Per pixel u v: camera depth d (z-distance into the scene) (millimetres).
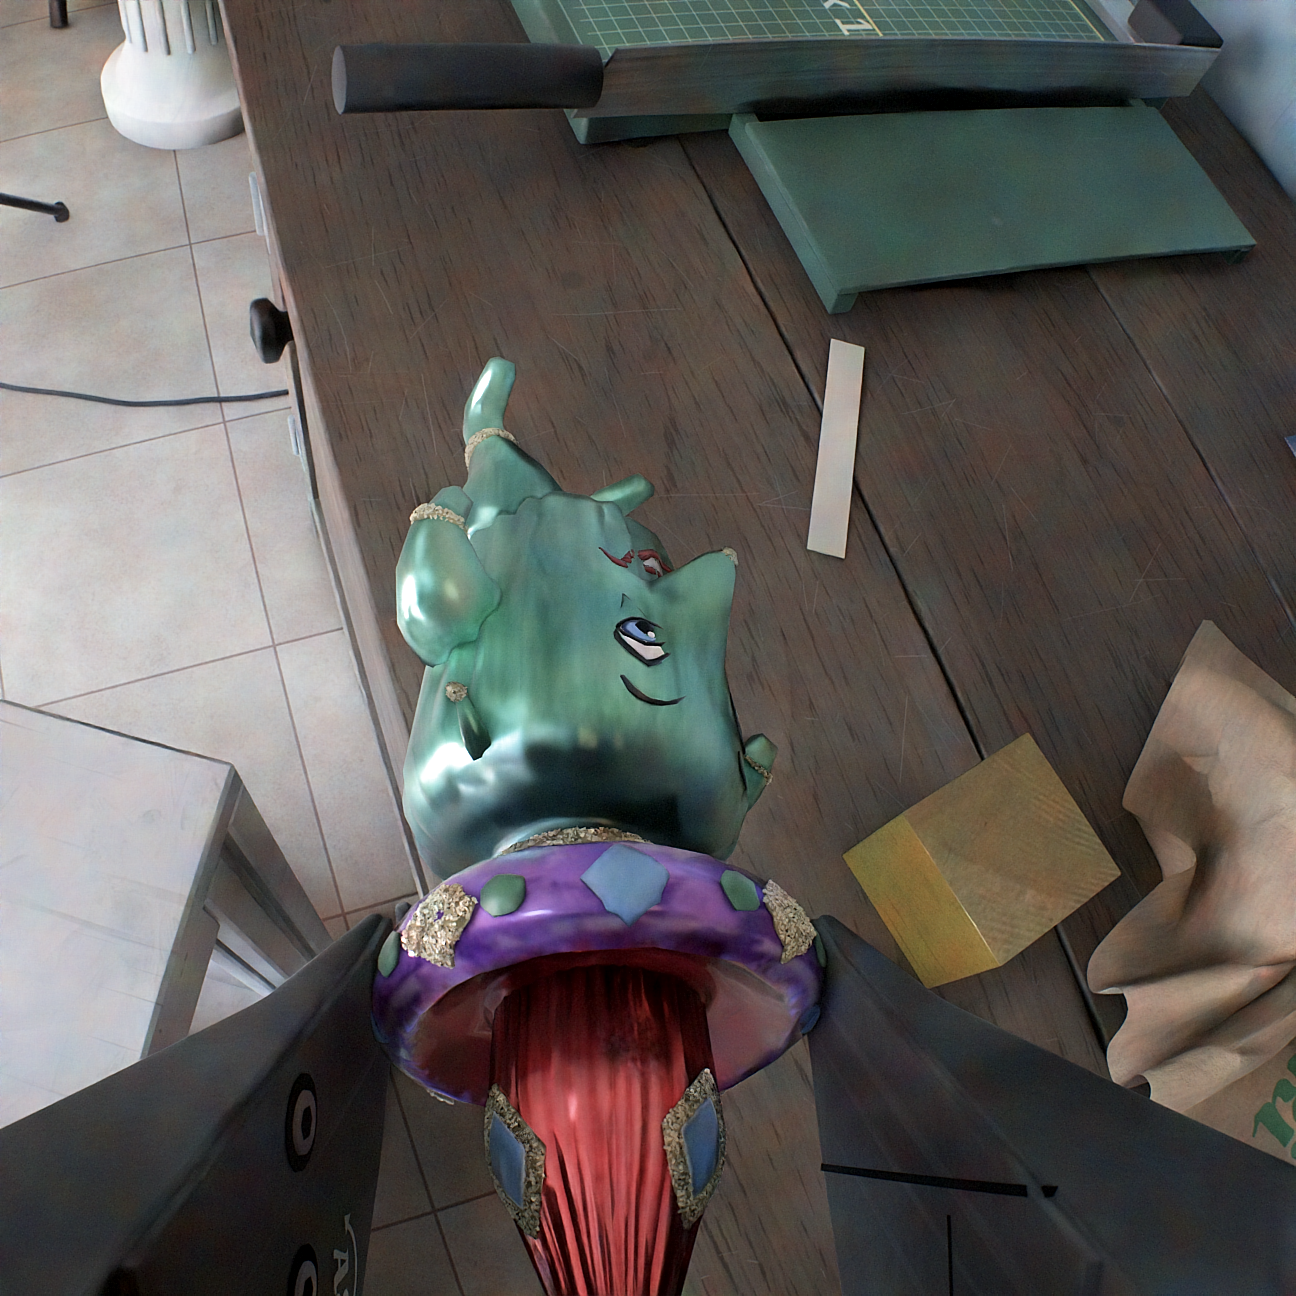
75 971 287
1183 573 422
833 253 427
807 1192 308
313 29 470
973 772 314
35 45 1485
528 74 389
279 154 434
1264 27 524
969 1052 86
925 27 493
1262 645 415
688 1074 103
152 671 1133
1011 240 449
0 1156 64
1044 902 301
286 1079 83
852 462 412
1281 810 331
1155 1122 71
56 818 303
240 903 363
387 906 1079
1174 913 341
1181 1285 52
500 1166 99
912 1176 85
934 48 451
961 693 383
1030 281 473
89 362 1270
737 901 102
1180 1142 68
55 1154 65
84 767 310
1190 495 439
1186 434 455
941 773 369
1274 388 477
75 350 1274
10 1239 55
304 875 1077
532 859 104
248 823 351
